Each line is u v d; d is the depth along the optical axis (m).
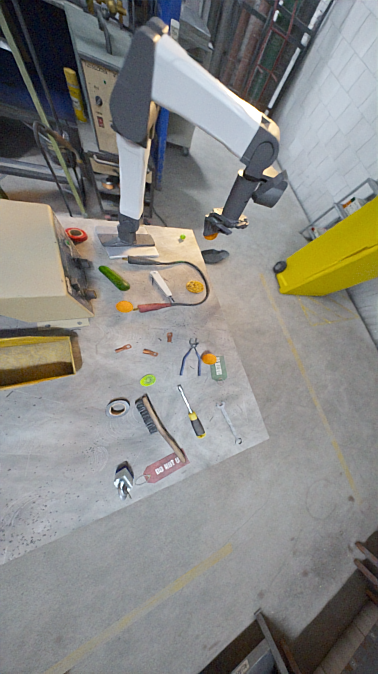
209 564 1.113
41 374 0.439
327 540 1.411
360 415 1.947
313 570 1.309
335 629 1.243
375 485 1.732
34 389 0.430
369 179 1.839
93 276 0.560
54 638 0.834
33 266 0.322
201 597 1.054
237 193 0.390
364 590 1.392
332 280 1.767
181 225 1.888
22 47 1.314
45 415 0.422
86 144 1.049
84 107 1.128
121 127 0.288
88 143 1.057
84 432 0.437
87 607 0.896
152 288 0.617
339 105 2.189
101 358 0.499
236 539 1.202
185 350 0.590
